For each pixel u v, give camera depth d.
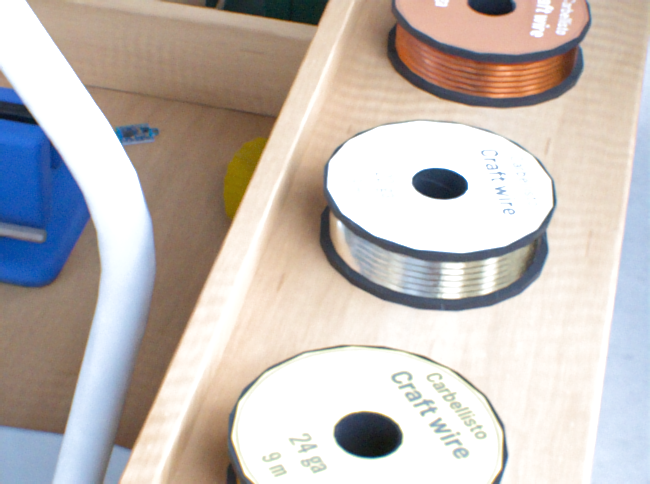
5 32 0.485
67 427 0.573
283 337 0.451
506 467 0.419
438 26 0.543
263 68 0.909
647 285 0.585
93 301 0.798
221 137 0.908
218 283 0.445
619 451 0.521
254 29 0.898
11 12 0.484
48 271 0.798
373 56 0.562
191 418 0.416
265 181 0.482
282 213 0.493
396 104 0.541
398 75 0.554
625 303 0.577
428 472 0.390
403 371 0.416
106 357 0.547
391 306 0.464
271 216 0.478
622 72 0.565
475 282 0.464
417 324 0.459
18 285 0.803
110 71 0.928
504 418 0.432
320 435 0.397
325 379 0.412
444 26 0.544
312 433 0.397
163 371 0.764
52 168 0.804
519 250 0.466
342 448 0.394
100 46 0.921
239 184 0.869
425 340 0.454
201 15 0.904
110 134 0.508
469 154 0.489
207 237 0.841
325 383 0.411
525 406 0.436
